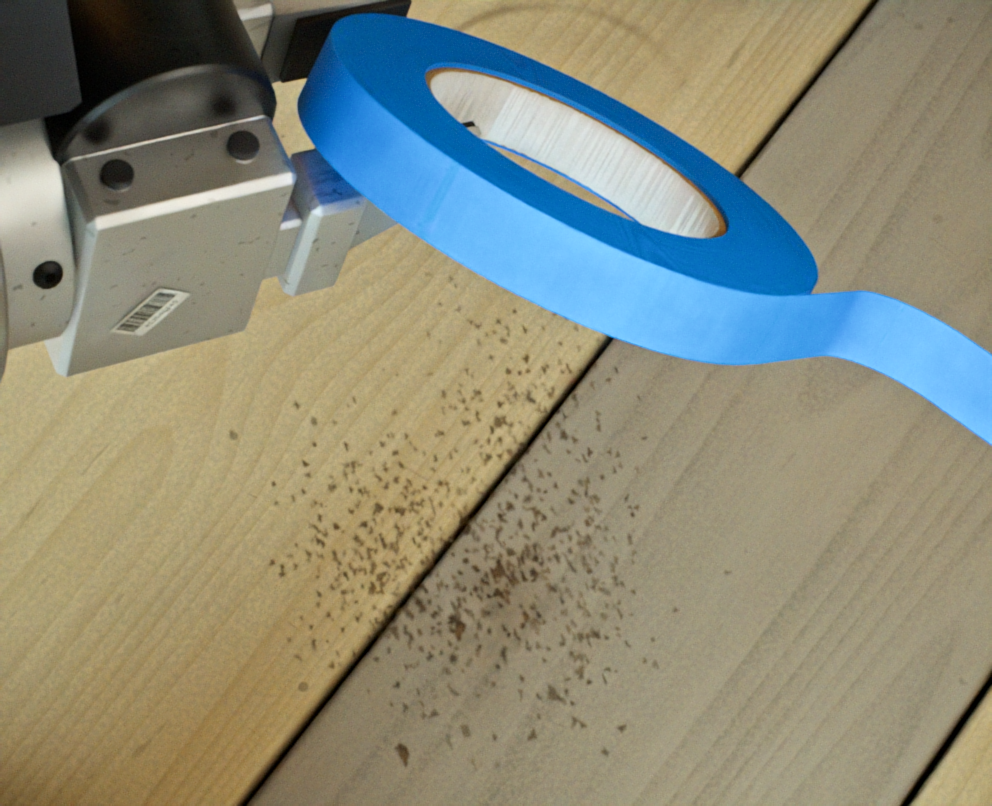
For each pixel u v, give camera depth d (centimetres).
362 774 60.9
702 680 61.7
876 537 63.1
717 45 68.9
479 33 69.1
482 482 63.9
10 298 44.5
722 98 68.2
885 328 49.6
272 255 47.6
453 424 64.5
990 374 49.2
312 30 49.6
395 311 65.8
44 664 62.1
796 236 50.0
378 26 48.9
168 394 65.0
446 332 65.6
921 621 62.2
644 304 43.7
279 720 61.5
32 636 62.4
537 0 69.5
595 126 51.0
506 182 43.5
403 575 62.9
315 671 62.0
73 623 62.5
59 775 61.0
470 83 49.7
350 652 62.2
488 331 65.5
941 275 66.0
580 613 62.5
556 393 64.9
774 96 68.2
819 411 64.5
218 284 47.5
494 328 65.6
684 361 65.1
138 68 43.2
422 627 62.4
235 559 63.2
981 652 61.9
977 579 62.7
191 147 44.9
